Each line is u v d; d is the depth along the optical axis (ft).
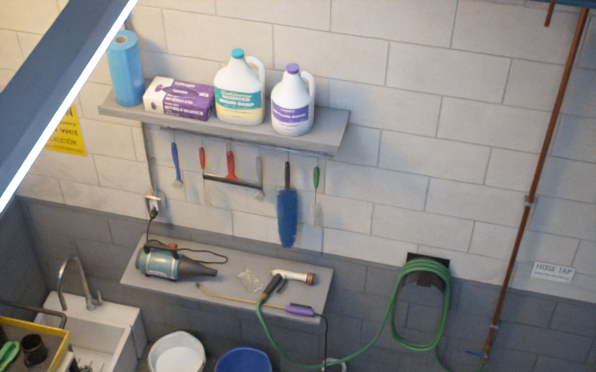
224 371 14.464
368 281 12.688
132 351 14.736
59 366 11.818
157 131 11.521
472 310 12.572
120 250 13.677
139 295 14.469
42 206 13.353
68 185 12.825
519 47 9.211
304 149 11.085
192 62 10.500
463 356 13.436
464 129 10.198
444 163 10.662
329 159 11.102
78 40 5.054
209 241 12.944
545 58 9.229
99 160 12.241
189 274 12.318
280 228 11.825
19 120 4.571
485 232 11.352
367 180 11.204
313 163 11.226
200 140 11.440
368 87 10.104
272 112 10.035
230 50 10.219
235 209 12.272
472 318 12.705
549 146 10.066
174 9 9.989
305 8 9.530
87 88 11.267
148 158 11.807
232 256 12.849
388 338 13.587
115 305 14.769
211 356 15.268
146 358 15.250
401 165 10.865
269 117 10.336
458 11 9.081
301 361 14.690
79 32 5.109
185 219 12.715
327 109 10.429
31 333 11.706
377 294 12.856
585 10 8.562
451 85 9.788
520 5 8.851
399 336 13.274
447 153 10.533
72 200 13.062
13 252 13.544
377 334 12.922
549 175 10.382
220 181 11.616
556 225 10.944
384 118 10.382
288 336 14.243
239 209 12.250
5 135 4.490
